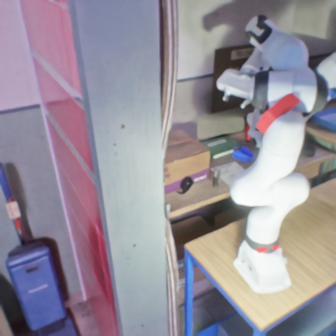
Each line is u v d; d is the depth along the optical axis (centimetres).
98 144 87.7
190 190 161.7
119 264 110.9
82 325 200.2
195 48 173.8
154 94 89.3
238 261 134.2
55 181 168.3
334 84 141.2
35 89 144.6
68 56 89.3
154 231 112.1
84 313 206.8
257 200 113.7
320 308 180.8
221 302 213.9
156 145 96.9
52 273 159.8
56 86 112.7
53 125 139.5
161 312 134.4
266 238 122.5
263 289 123.8
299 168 181.1
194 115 192.6
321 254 138.9
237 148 188.1
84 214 133.7
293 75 96.5
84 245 156.6
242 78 135.0
